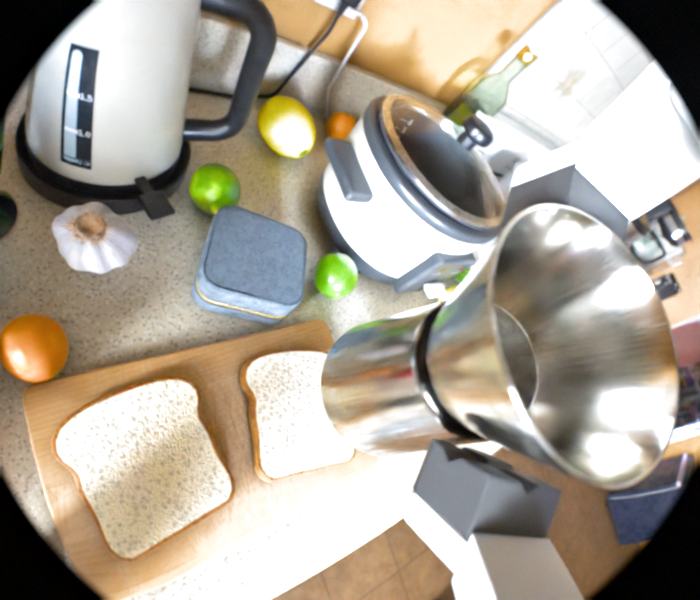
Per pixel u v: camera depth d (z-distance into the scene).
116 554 0.192
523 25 0.537
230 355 0.309
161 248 0.332
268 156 0.472
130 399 0.240
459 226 0.370
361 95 0.574
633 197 0.053
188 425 0.254
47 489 0.194
